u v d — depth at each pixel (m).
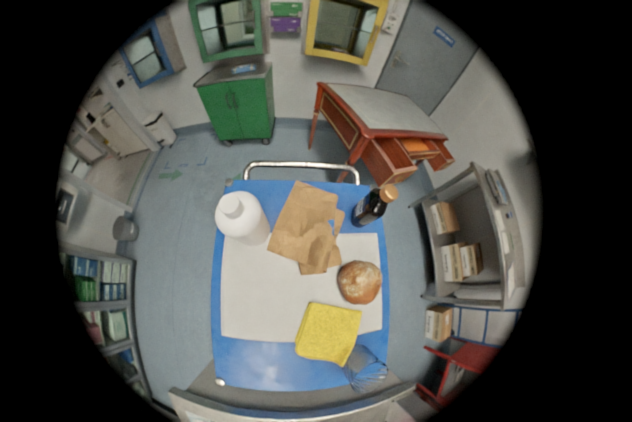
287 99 1.317
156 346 0.628
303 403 0.170
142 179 1.236
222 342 0.215
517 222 0.344
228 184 0.342
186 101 1.121
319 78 1.077
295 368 0.207
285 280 0.280
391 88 1.049
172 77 0.791
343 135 0.820
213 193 1.242
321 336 0.233
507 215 0.429
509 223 0.426
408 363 0.743
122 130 0.886
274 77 1.063
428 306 0.970
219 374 0.179
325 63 0.922
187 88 0.976
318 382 0.193
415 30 0.399
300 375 0.200
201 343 0.755
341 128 0.812
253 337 0.228
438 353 0.598
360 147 0.688
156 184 1.228
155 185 1.222
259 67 0.804
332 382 0.193
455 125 0.908
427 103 1.071
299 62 0.923
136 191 1.168
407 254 1.167
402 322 0.925
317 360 0.217
